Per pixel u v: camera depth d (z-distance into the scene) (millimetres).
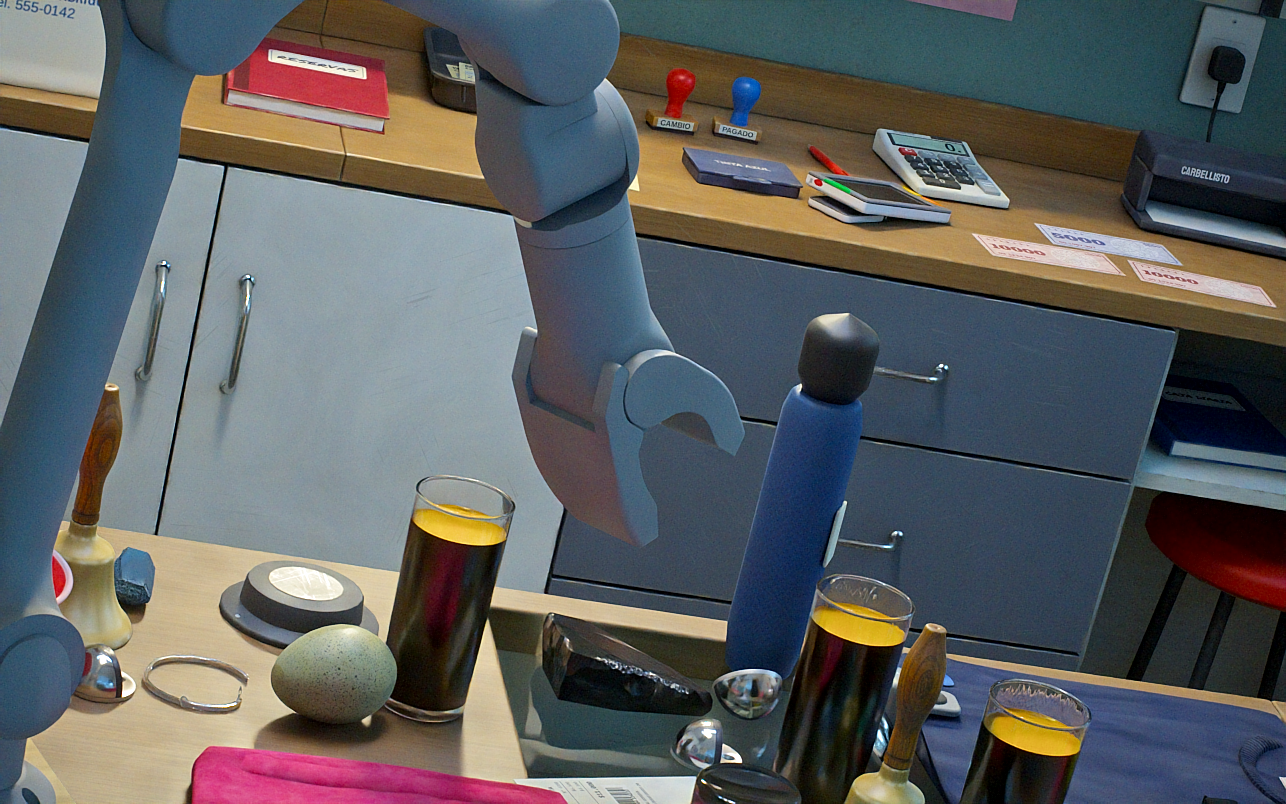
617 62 3666
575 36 1776
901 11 3711
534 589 3406
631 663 2124
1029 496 3450
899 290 3346
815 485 2150
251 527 3336
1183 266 3521
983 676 2250
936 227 3439
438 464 3341
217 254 3228
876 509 3430
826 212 3385
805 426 2139
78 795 1847
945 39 3730
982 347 3381
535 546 3389
